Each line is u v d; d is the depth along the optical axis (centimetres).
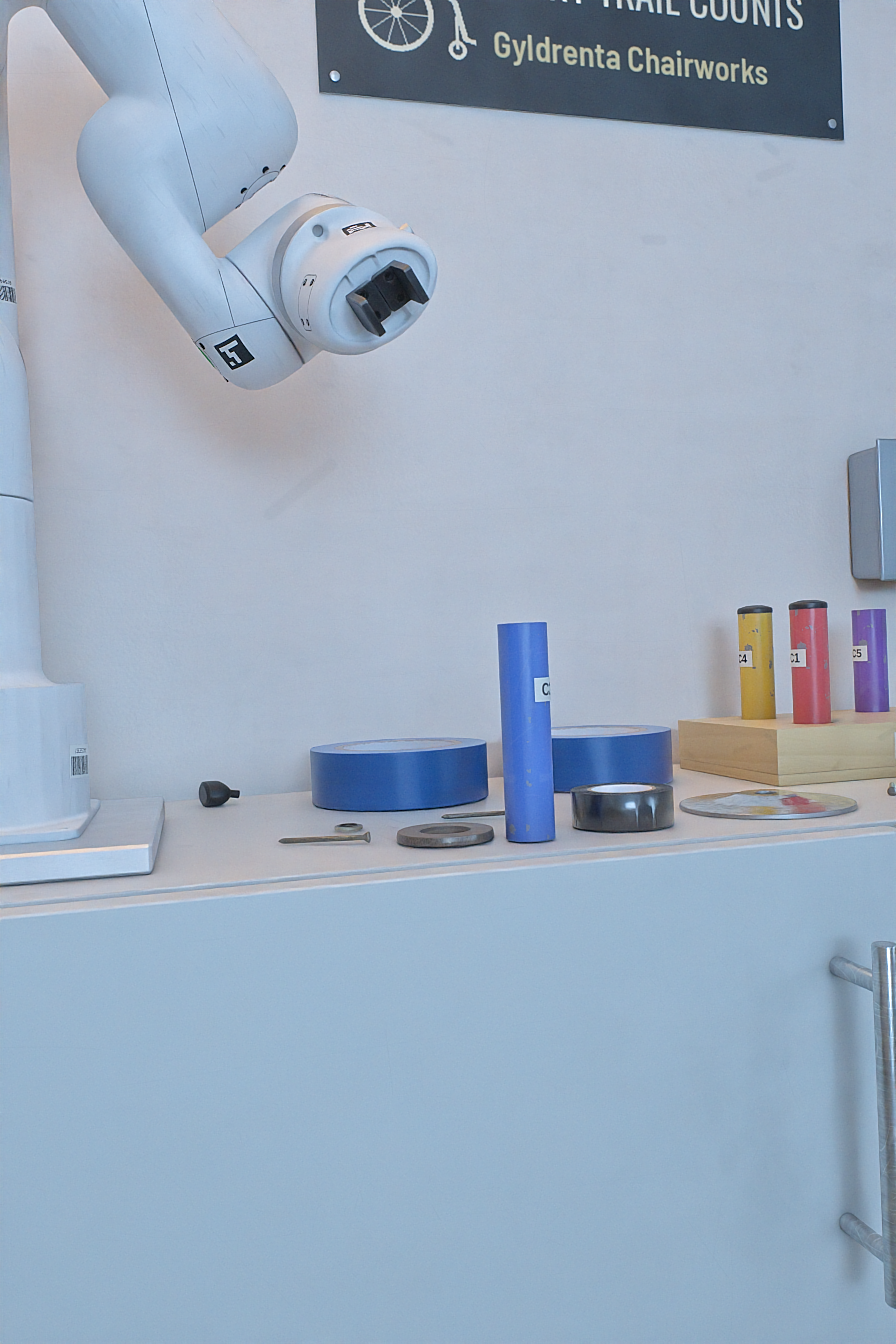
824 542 95.5
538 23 88.2
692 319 92.1
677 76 91.4
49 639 79.0
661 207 91.4
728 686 93.1
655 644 91.4
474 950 50.8
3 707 54.7
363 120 84.8
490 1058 51.0
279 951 48.4
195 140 60.7
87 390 79.6
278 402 83.2
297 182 83.5
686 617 92.1
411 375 85.9
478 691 87.4
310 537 83.9
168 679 81.2
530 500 88.5
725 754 80.6
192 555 81.6
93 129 61.2
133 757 80.5
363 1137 49.4
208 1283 47.7
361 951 49.4
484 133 87.3
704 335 92.4
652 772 76.0
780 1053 54.9
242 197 64.7
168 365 81.1
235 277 63.0
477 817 66.0
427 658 86.3
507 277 87.9
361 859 53.8
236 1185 48.0
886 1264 52.1
